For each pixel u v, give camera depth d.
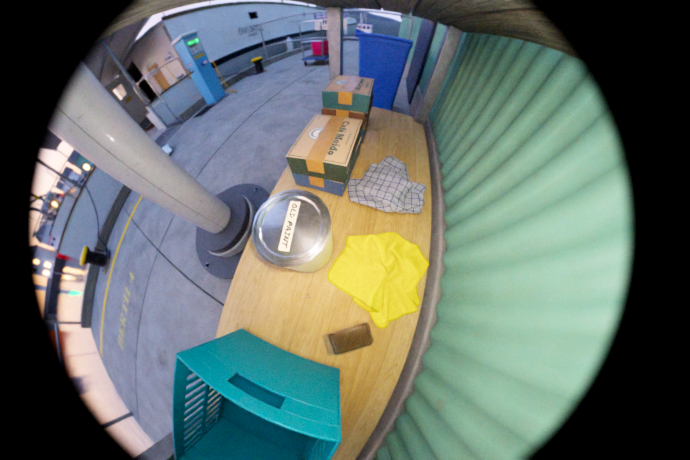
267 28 2.010
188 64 0.813
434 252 0.417
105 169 0.101
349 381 0.276
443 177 0.491
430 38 0.500
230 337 0.259
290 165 0.388
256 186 0.740
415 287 0.360
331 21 0.288
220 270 0.580
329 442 0.098
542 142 0.089
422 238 0.411
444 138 0.482
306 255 0.236
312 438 0.165
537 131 0.094
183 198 0.331
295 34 2.845
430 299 0.355
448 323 0.271
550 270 0.077
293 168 0.398
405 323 0.328
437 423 0.119
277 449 0.155
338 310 0.350
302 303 0.358
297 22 2.612
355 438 0.192
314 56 1.763
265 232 0.250
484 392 0.089
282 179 0.501
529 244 0.126
